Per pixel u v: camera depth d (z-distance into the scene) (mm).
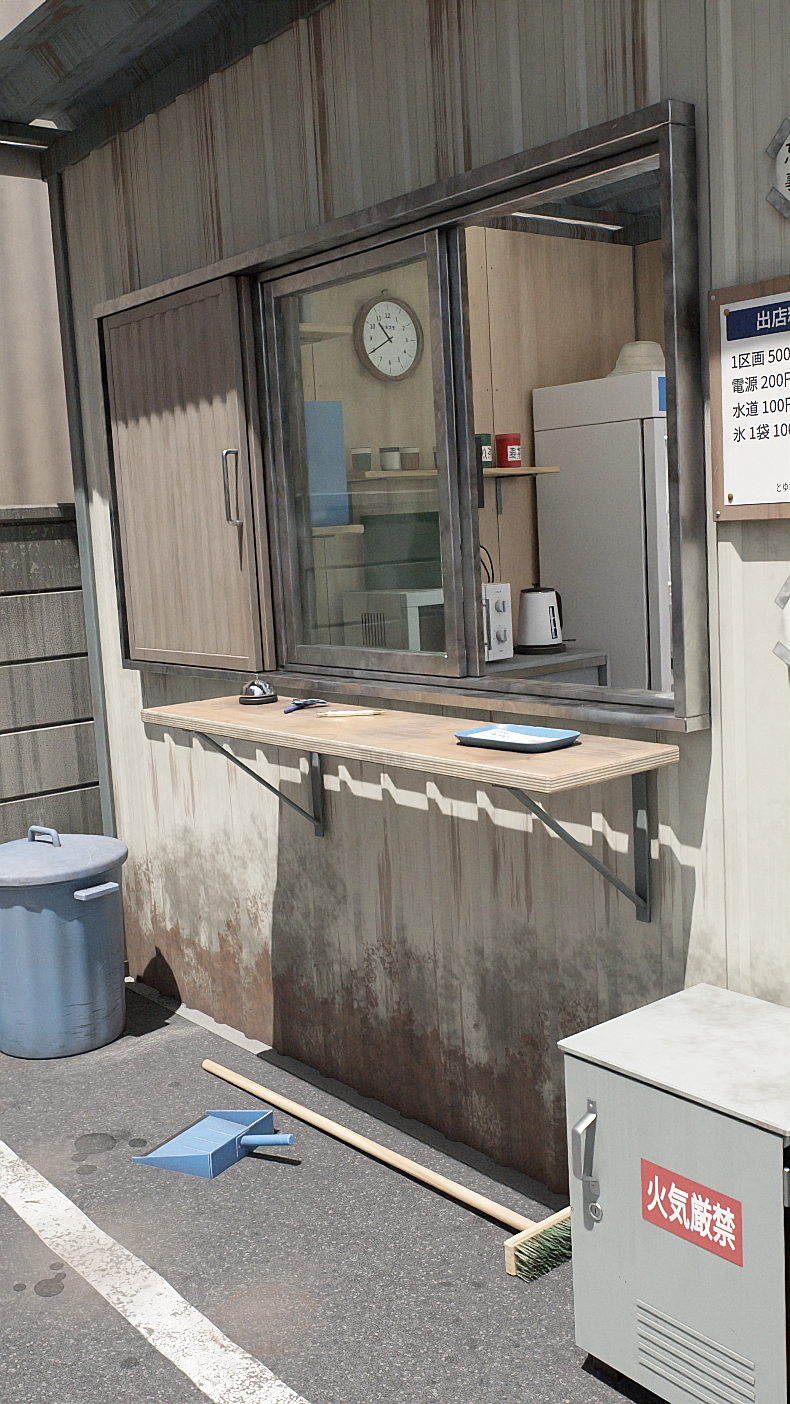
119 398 3389
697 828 2169
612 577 4551
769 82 1893
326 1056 3122
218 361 3007
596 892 2353
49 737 3938
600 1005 2381
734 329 1964
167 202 3212
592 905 2381
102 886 3315
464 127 2386
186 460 3174
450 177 2328
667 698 2167
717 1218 1747
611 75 2112
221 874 3420
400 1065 2888
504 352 4704
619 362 4559
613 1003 2363
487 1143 2702
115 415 3415
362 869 2925
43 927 3280
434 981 2773
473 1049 2699
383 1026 2938
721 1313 1763
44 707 3922
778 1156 1656
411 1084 2881
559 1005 2482
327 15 2648
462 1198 2499
